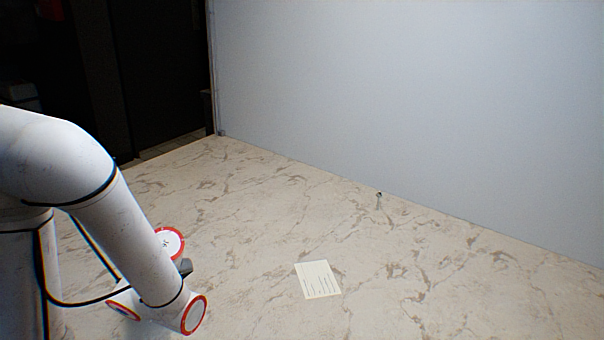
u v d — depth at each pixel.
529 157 1.278
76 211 0.514
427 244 1.350
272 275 1.186
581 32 1.087
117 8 2.963
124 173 1.683
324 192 1.620
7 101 3.264
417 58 1.367
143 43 3.223
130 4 3.036
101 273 1.162
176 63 3.545
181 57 3.570
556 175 1.253
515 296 1.155
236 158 1.853
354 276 1.198
